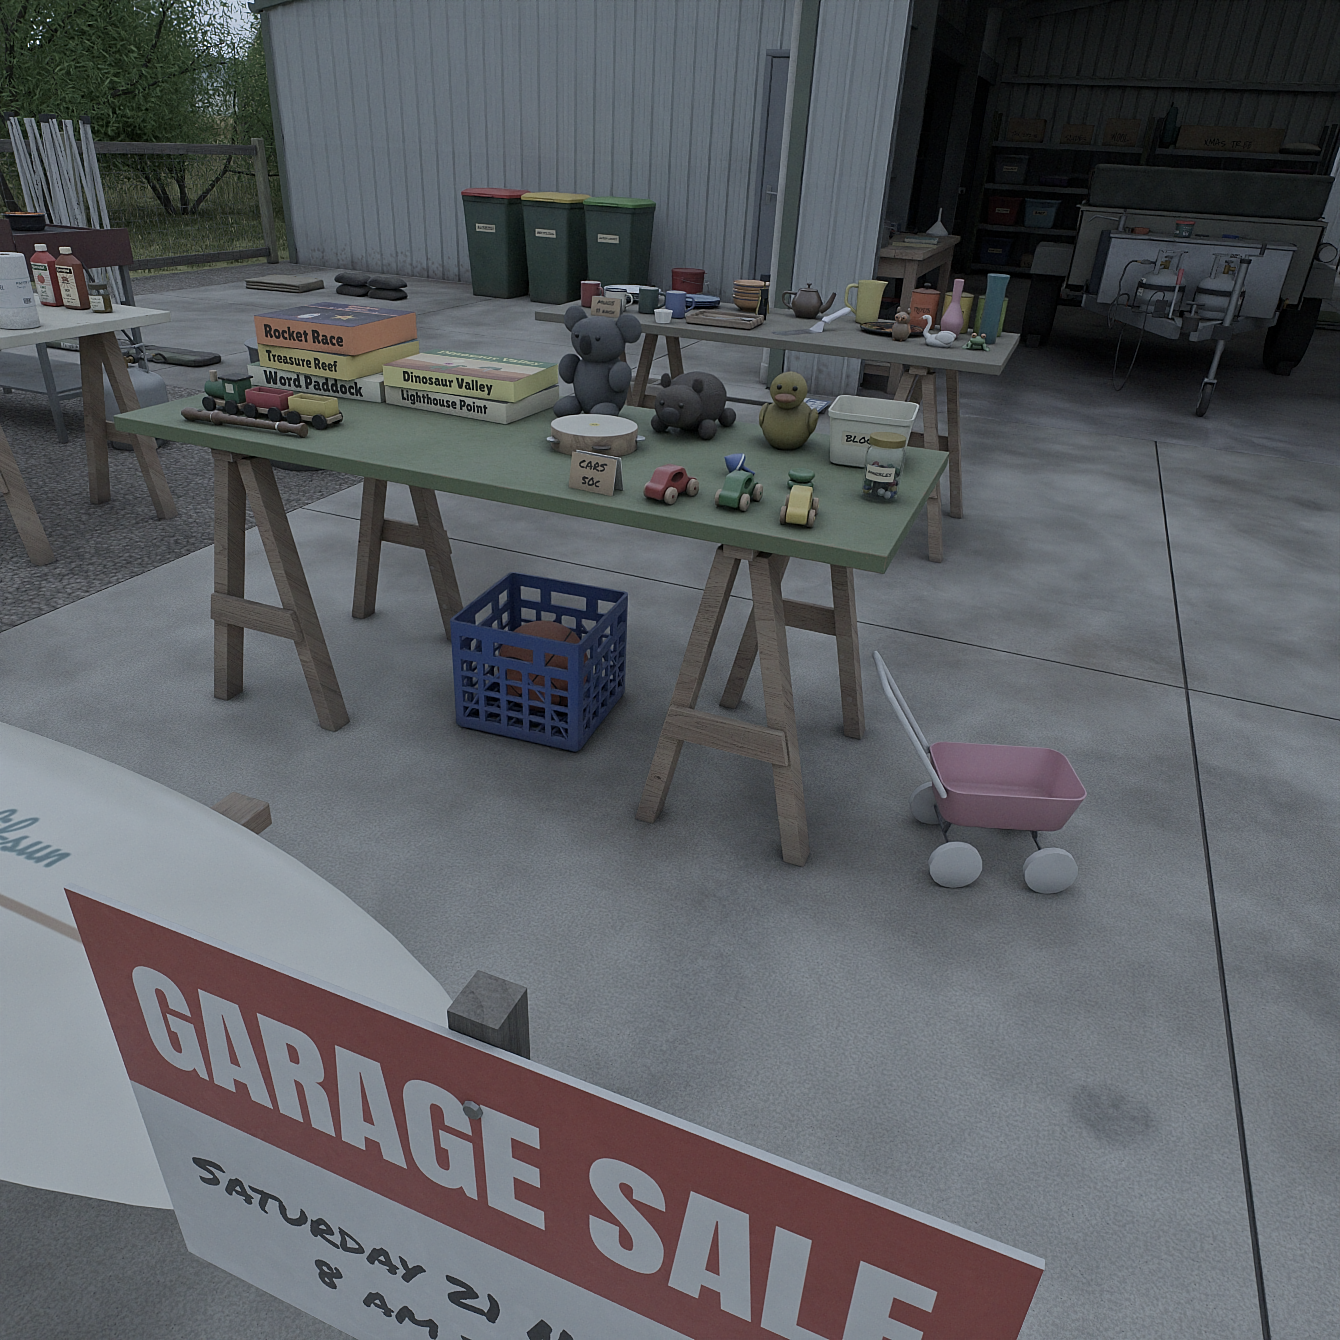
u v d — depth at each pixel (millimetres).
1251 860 2251
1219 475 5082
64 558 3456
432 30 9275
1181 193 6783
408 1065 428
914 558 3836
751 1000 1813
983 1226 1450
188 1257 1357
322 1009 434
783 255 6029
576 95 9023
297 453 2130
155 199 18279
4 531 3650
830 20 5446
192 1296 1313
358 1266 537
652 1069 1668
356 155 10073
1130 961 1947
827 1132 1576
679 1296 427
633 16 8545
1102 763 2586
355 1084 452
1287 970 1945
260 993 449
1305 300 7465
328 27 9618
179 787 2307
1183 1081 1697
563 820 2263
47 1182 795
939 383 6809
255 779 2349
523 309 8834
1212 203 6744
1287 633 3373
